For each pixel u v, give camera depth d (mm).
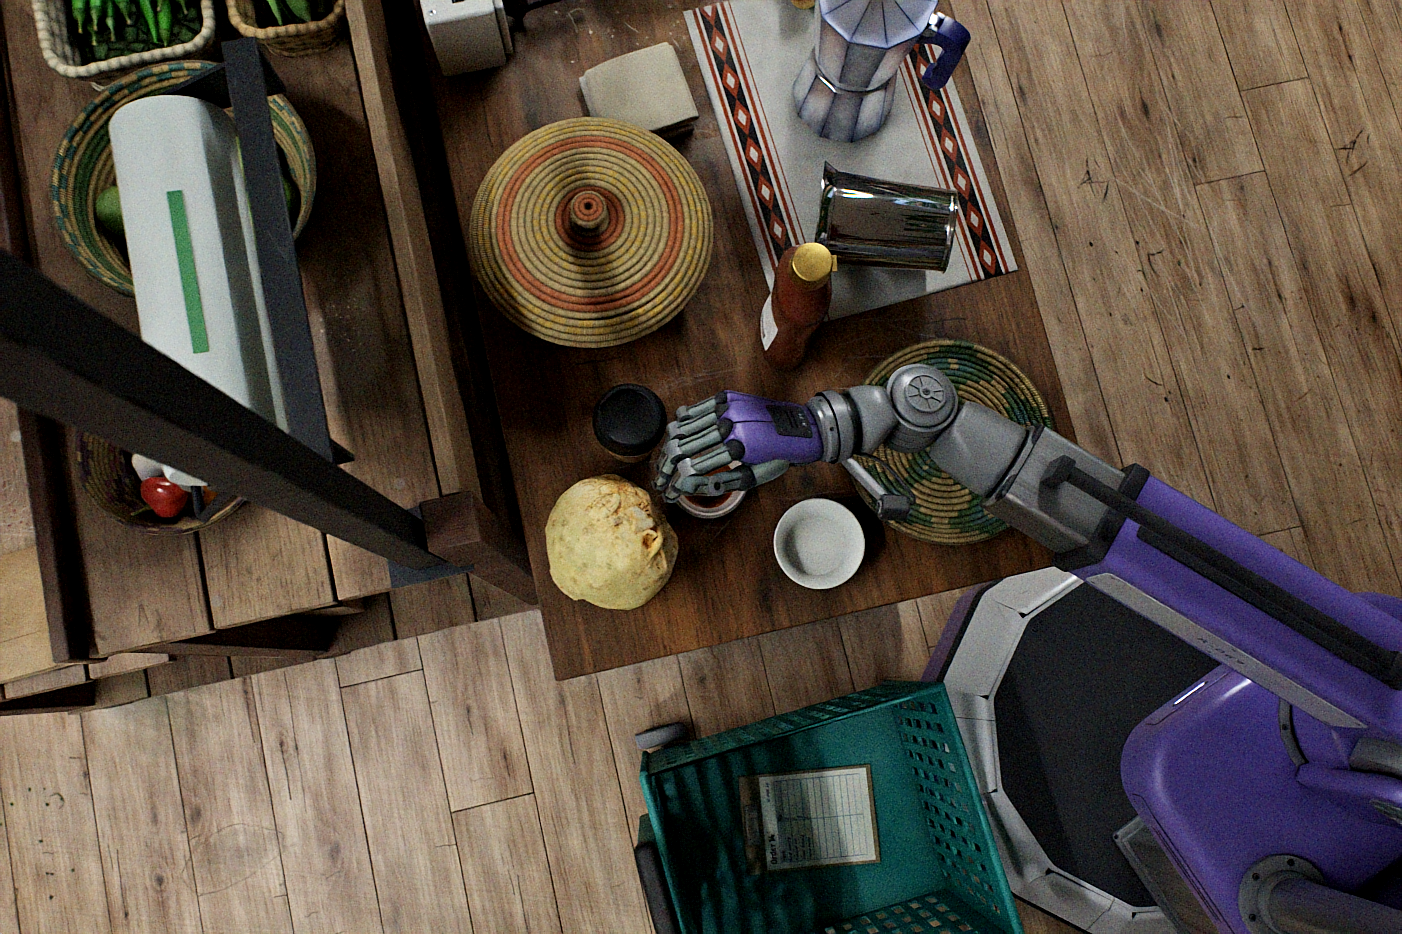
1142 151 2068
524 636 1887
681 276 1051
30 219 1148
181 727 1844
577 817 1843
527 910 1817
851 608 1093
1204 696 1152
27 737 1833
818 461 1116
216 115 837
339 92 1182
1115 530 984
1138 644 1667
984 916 1578
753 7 1192
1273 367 2010
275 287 769
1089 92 2084
